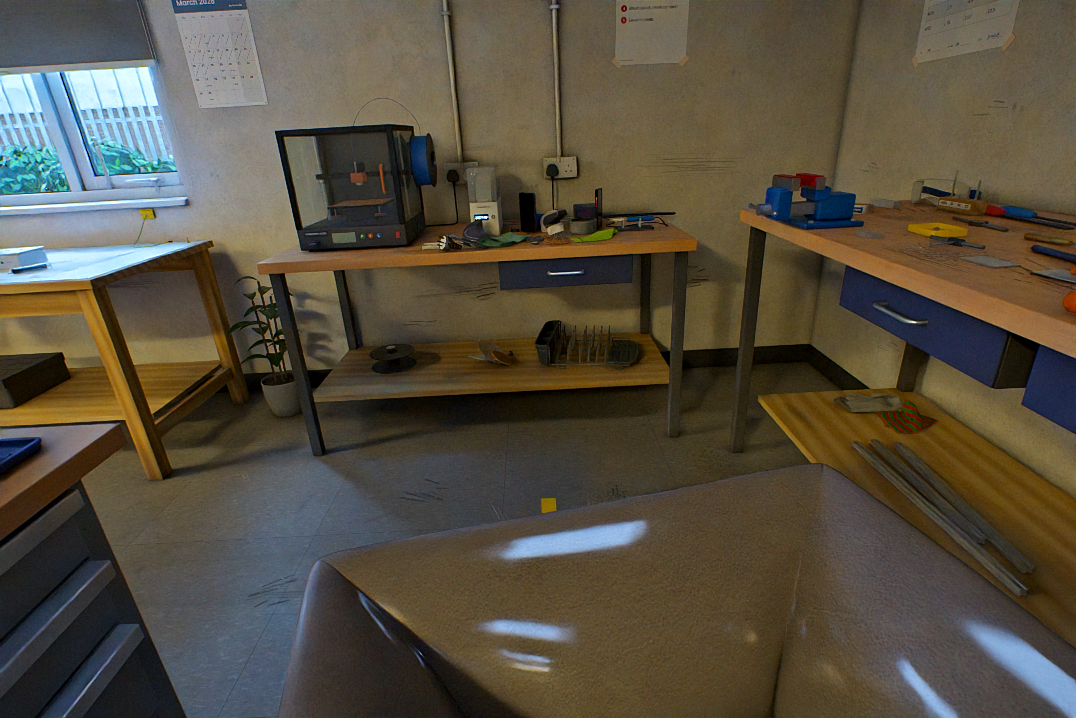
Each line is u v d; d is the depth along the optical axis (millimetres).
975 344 897
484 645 587
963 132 1746
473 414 2505
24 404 2330
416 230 2195
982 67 1660
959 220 1400
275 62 2298
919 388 2012
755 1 2234
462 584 610
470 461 2141
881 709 518
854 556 621
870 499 674
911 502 1433
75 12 2206
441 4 2225
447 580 612
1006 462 1572
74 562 655
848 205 1413
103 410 2233
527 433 2319
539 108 2378
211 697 1271
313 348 2794
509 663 584
